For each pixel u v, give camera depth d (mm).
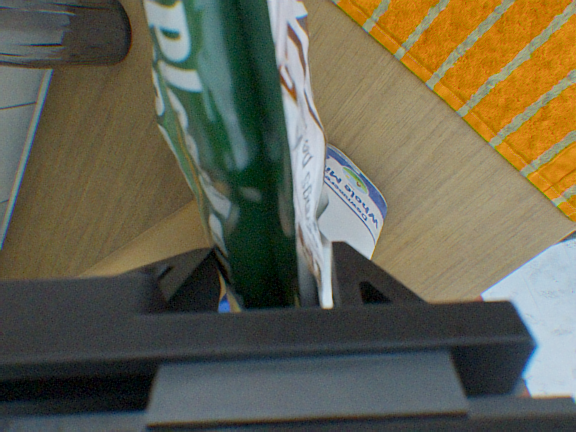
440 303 59
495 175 401
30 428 56
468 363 57
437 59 374
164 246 347
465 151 402
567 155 370
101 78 515
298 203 125
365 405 50
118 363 56
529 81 357
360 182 416
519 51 351
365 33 390
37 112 572
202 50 71
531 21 340
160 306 69
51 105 561
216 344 56
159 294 69
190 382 54
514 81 361
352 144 438
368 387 52
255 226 93
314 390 52
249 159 83
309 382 53
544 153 376
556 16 333
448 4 355
